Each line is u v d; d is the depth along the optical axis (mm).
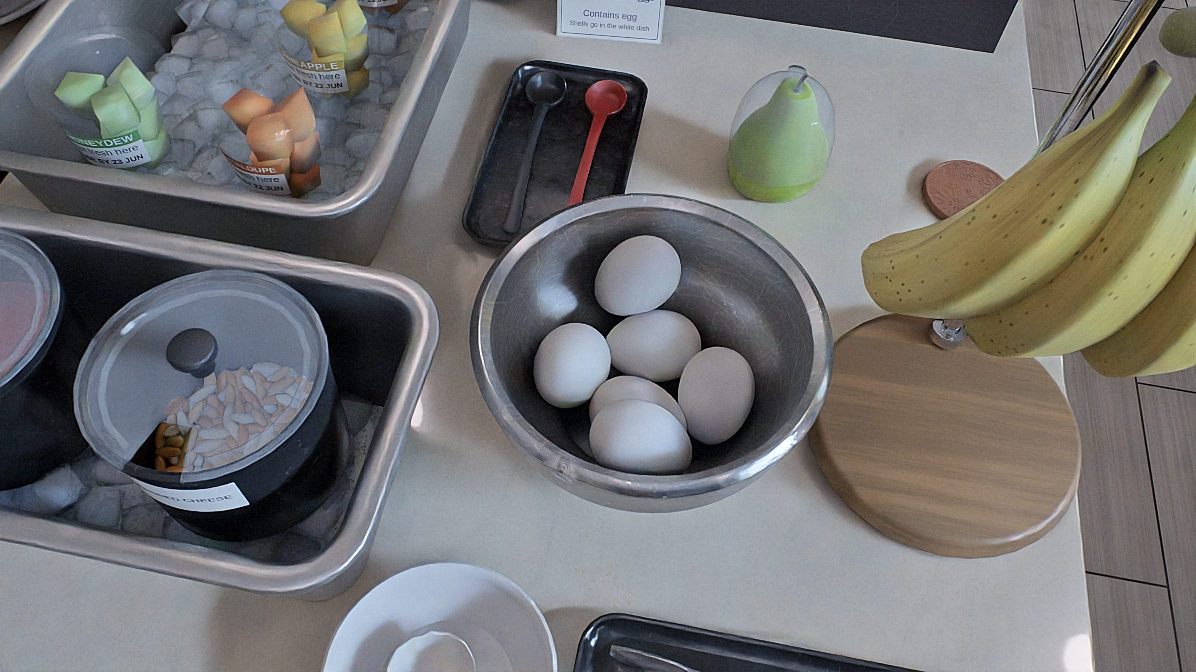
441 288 609
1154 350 346
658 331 529
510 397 499
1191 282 317
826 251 636
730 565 510
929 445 534
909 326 581
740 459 450
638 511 470
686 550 514
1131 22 381
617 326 542
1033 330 356
